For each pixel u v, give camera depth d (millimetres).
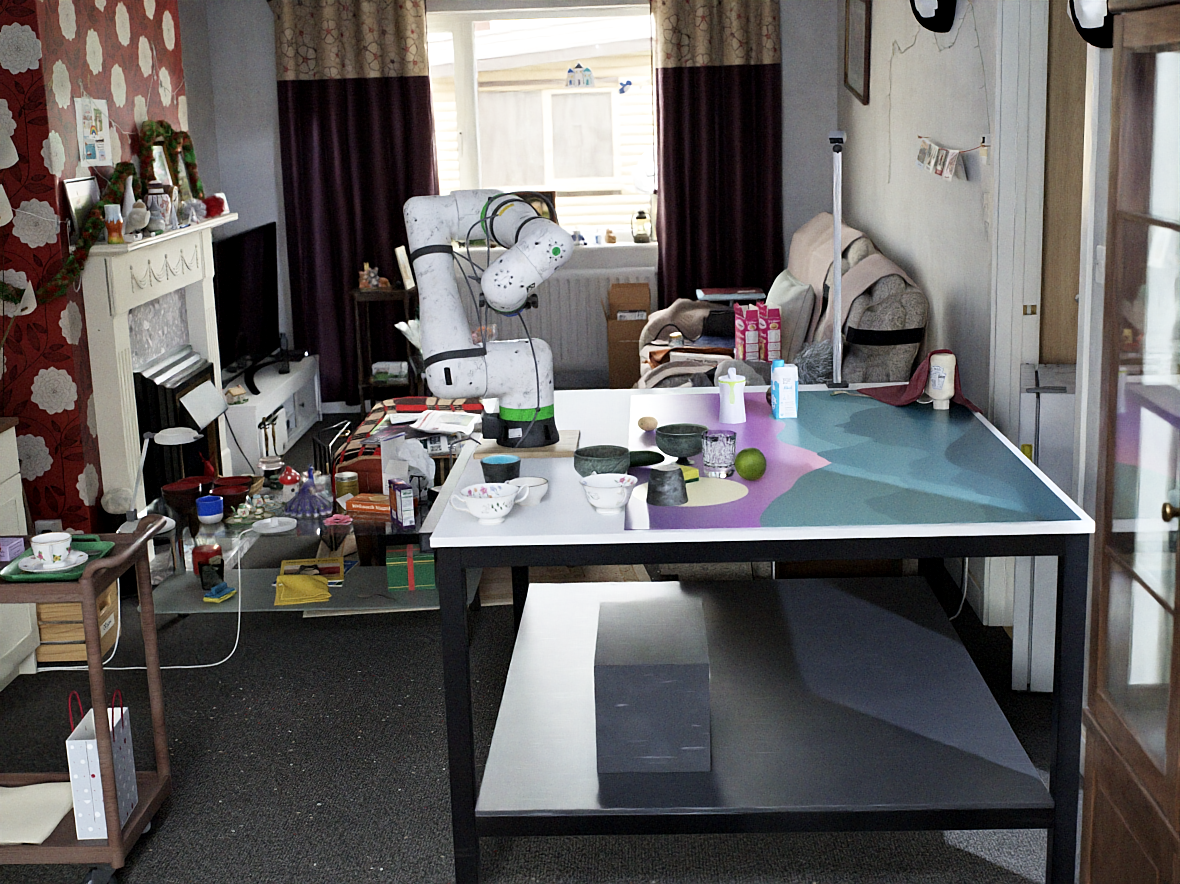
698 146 8004
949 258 5265
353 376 8312
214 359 6576
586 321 8270
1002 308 4586
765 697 3686
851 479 3345
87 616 3115
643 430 3890
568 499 3266
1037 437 4095
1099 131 3515
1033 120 4464
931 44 5479
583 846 3473
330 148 8051
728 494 3254
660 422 3997
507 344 3677
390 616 5087
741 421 3959
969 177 4912
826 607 4316
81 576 3112
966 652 3934
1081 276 3640
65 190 5132
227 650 4814
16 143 5040
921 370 4056
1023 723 4061
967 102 4911
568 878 3331
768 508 3133
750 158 8118
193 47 7824
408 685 4475
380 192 8085
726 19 7880
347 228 8138
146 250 5688
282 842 3537
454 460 5348
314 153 8185
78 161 5288
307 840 3543
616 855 3426
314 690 4460
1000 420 4660
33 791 3497
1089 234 3579
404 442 5051
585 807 3143
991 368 4632
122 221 5217
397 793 3772
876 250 6195
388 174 8113
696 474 3364
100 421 5397
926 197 5656
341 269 8177
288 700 4390
